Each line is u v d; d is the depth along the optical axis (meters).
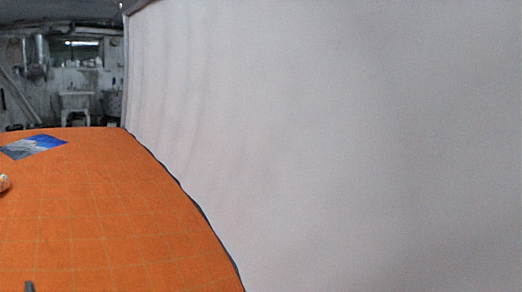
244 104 0.198
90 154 0.692
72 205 0.461
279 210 0.151
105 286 0.290
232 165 0.279
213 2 0.117
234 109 0.233
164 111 0.535
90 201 0.469
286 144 0.116
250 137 0.205
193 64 0.310
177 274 0.285
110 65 2.733
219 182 0.332
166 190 0.487
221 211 0.323
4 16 1.694
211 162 0.354
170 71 0.428
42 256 0.349
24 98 3.023
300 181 0.098
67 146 0.767
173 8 0.252
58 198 0.487
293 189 0.116
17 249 0.365
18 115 3.303
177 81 0.415
